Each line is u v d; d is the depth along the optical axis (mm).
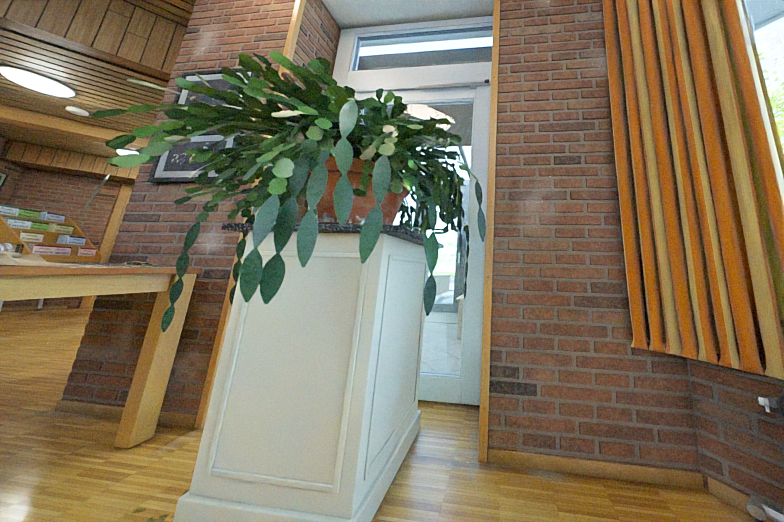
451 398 1173
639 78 866
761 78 718
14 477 715
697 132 729
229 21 1404
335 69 1639
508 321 907
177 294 790
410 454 848
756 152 634
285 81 611
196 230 822
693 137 730
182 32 1813
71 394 1042
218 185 774
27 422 954
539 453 815
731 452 714
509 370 873
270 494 579
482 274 1275
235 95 638
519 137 1052
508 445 830
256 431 612
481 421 845
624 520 642
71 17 1515
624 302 876
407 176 657
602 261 913
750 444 690
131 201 1219
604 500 697
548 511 660
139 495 671
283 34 1331
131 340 1062
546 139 1036
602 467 781
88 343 1081
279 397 622
